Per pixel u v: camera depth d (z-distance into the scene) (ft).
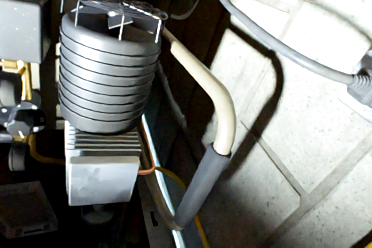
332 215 0.869
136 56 1.001
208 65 1.839
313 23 0.996
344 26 0.867
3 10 0.891
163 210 1.306
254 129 1.338
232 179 1.472
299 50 1.061
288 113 1.103
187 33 2.251
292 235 1.030
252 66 1.361
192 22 2.161
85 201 1.189
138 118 1.318
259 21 1.321
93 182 1.116
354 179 0.806
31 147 1.550
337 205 0.855
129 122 1.246
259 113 1.286
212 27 1.815
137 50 0.990
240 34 1.481
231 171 1.487
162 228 1.946
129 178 1.186
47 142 4.527
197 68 0.963
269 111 1.218
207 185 0.921
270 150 1.215
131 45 0.960
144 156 1.612
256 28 0.622
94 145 1.130
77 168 1.022
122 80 1.043
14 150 1.219
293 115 1.075
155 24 1.075
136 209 3.388
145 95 1.255
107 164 1.076
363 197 0.772
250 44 1.386
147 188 2.243
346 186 0.830
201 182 0.920
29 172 4.849
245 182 1.356
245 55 1.425
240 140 1.424
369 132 0.779
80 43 0.925
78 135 1.147
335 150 0.879
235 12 0.730
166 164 2.603
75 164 1.012
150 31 1.046
